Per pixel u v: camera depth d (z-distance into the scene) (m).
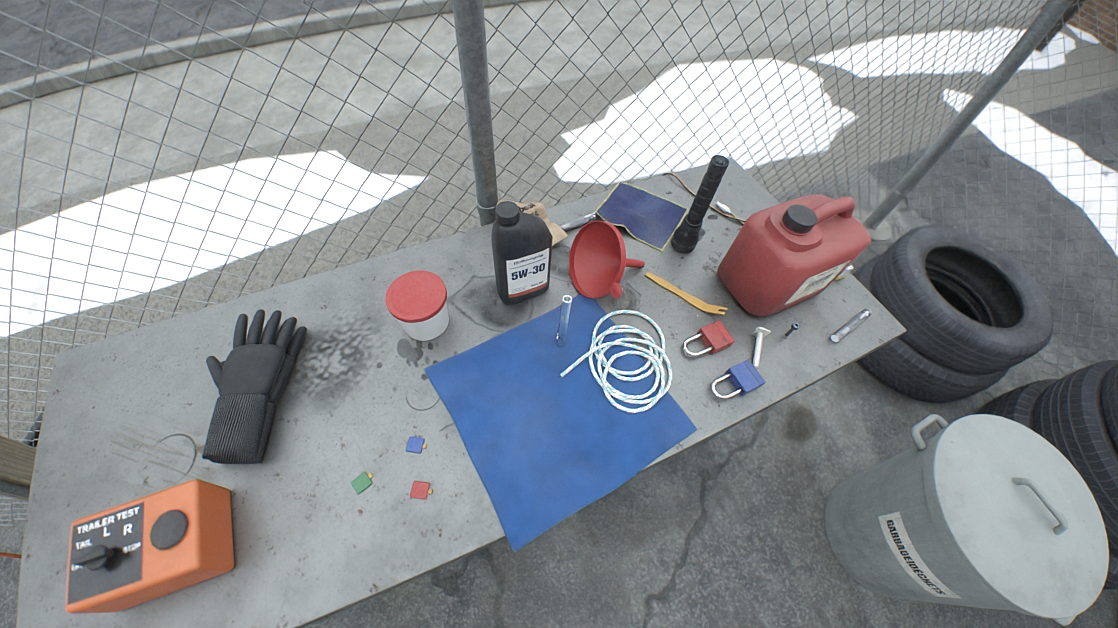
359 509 0.595
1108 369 1.234
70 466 0.598
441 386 0.710
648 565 1.316
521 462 0.644
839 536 1.305
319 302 0.800
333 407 0.682
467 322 0.787
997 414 1.466
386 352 0.744
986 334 1.362
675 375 0.740
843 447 1.556
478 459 0.643
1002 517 0.877
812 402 1.661
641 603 1.254
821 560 1.330
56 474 0.589
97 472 0.597
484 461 0.642
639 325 0.797
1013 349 1.340
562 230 0.903
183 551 0.479
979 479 0.933
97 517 0.491
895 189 2.067
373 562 0.557
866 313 0.808
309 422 0.665
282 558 0.552
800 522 1.399
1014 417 1.389
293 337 0.730
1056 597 0.786
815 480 1.483
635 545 1.349
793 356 0.770
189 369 0.707
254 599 0.522
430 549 0.570
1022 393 1.446
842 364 0.763
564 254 0.893
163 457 0.619
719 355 0.766
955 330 1.392
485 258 0.879
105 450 0.617
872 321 0.822
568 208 0.975
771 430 1.589
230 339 0.745
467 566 1.297
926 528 0.966
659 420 0.690
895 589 1.142
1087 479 1.103
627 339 0.770
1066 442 1.182
